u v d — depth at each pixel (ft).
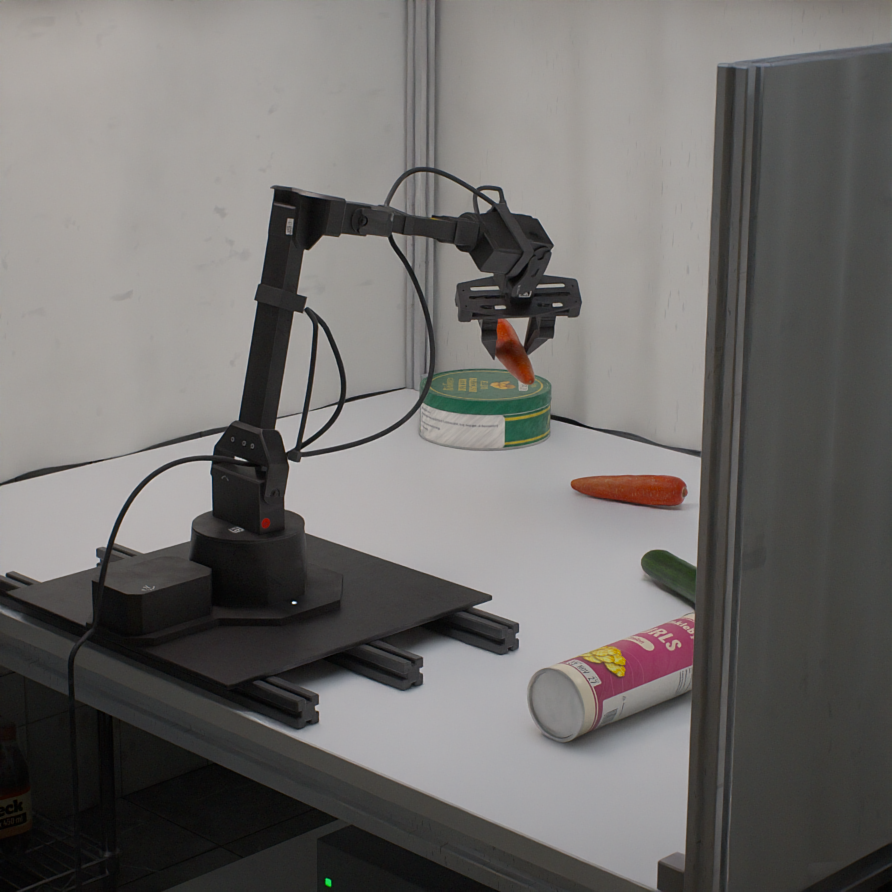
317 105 10.898
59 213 10.004
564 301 9.161
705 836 6.202
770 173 5.685
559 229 10.952
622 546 9.267
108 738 11.873
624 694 7.387
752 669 6.058
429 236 8.449
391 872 9.385
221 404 10.905
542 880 6.789
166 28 10.203
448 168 11.389
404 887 9.335
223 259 10.729
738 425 5.888
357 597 8.301
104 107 10.013
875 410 6.223
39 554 9.104
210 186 10.593
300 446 8.091
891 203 6.086
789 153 5.739
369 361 11.528
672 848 6.627
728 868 6.262
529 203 11.025
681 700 7.705
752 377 5.799
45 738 13.470
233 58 10.524
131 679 7.964
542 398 10.662
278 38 10.660
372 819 7.235
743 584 5.950
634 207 10.600
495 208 8.761
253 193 10.758
